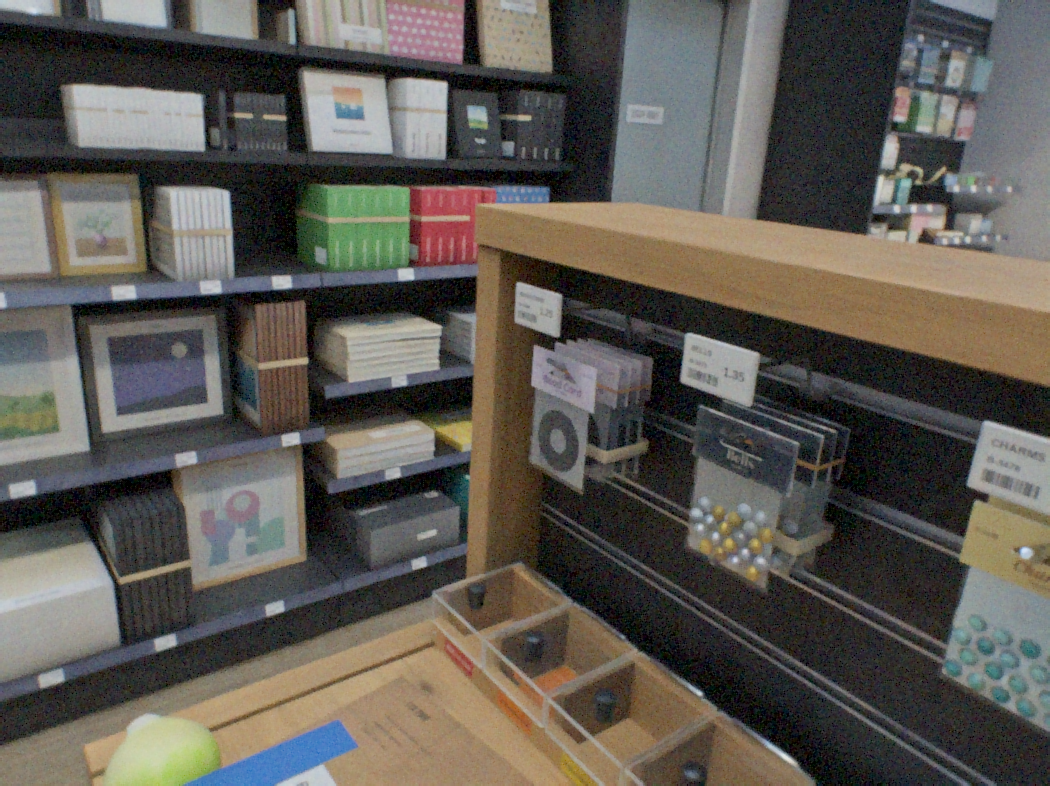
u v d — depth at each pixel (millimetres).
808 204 3587
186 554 1954
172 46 1890
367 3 2092
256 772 554
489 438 773
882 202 3770
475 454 799
